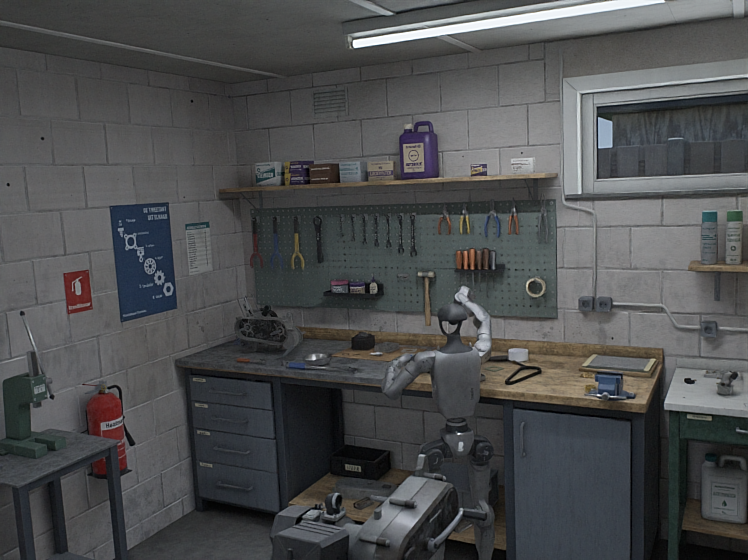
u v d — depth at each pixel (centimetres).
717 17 314.5
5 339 310.4
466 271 381.7
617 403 292.9
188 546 376.7
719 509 324.7
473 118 375.9
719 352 337.1
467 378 303.4
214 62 365.0
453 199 387.3
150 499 388.9
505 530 344.2
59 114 332.5
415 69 386.8
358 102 405.2
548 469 313.6
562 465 310.4
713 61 321.5
